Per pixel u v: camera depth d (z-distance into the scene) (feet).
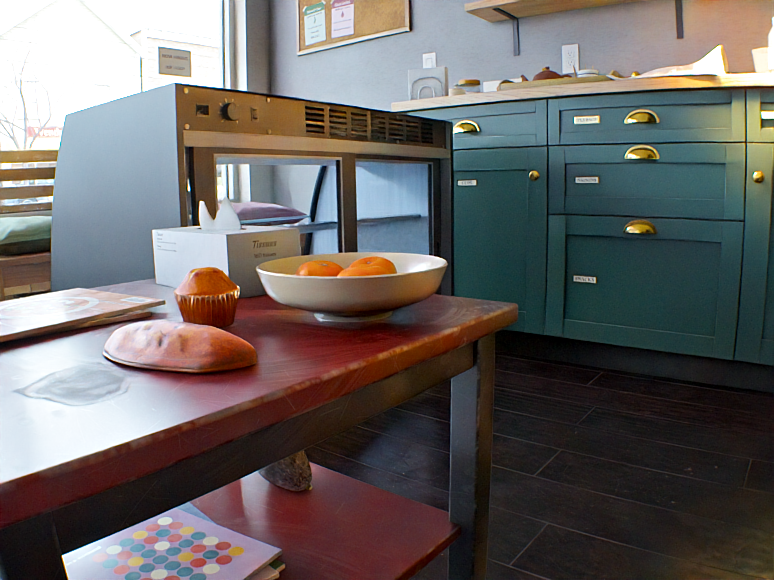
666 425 4.568
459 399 2.294
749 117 4.704
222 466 1.338
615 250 5.722
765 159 4.676
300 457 2.687
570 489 3.670
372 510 2.517
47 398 1.276
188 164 3.548
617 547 2.987
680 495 3.462
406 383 1.894
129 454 1.047
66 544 1.037
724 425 4.463
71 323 1.948
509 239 6.447
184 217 3.410
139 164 3.569
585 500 3.517
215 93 3.564
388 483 3.867
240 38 10.426
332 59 9.892
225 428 1.224
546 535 3.167
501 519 3.368
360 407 1.721
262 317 2.129
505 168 6.321
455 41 8.385
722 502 3.313
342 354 1.633
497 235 6.533
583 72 5.835
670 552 2.881
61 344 1.768
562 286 6.109
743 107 4.722
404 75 9.034
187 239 2.676
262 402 1.302
